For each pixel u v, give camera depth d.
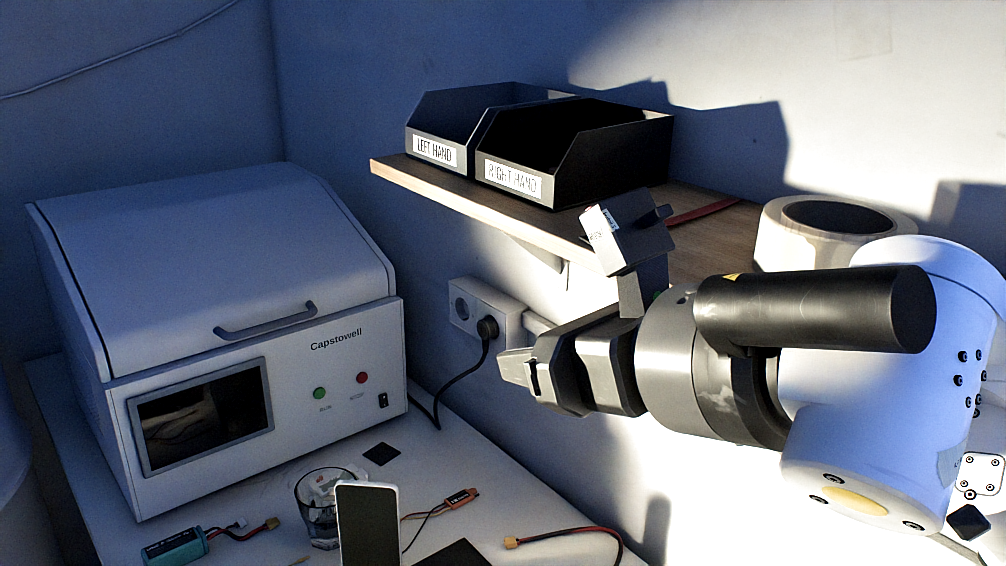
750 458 0.837
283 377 1.102
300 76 1.508
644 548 1.025
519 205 0.722
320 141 1.512
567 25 0.889
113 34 1.384
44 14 1.306
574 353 0.443
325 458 1.189
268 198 1.232
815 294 0.295
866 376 0.300
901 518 0.297
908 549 0.712
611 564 0.993
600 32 0.851
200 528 0.998
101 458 1.180
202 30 1.481
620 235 0.417
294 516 1.067
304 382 1.129
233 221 1.169
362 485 0.875
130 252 1.065
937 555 0.673
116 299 0.996
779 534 0.831
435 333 1.337
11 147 1.341
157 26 1.427
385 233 1.391
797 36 0.670
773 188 0.728
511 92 0.954
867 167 0.650
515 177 0.731
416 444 1.227
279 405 1.114
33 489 1.184
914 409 0.288
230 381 1.038
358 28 1.278
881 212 0.568
